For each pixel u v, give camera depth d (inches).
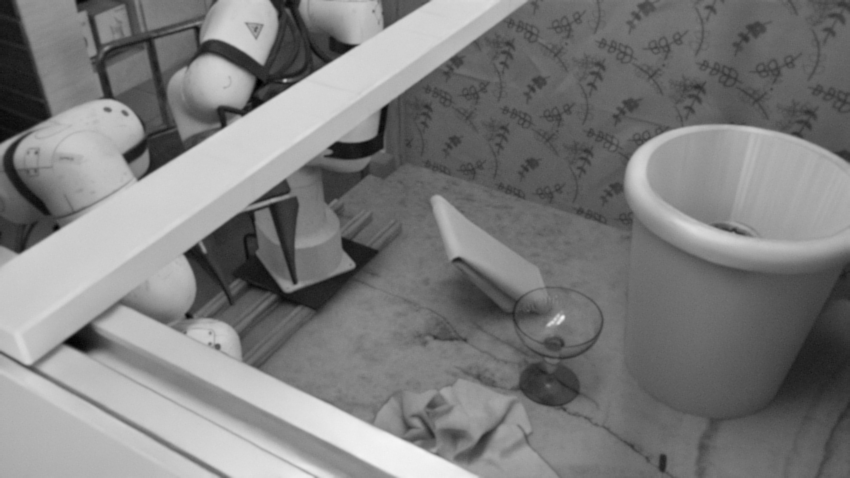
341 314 52.04
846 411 45.47
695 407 44.82
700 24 48.64
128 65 152.19
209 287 107.35
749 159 45.67
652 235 40.63
